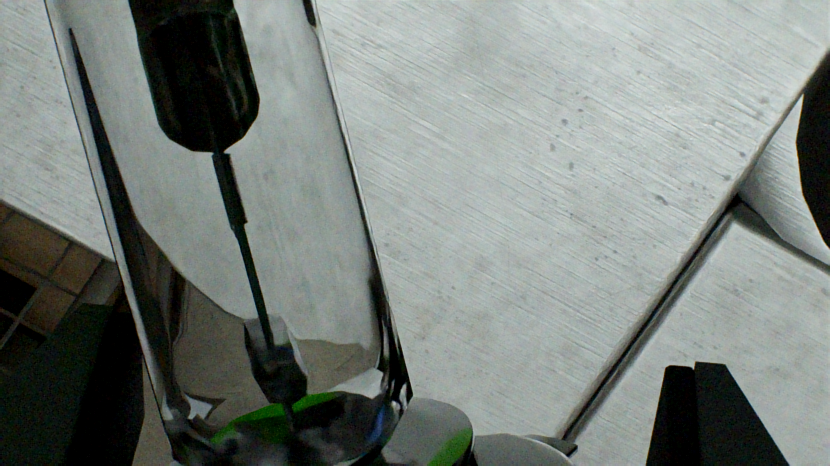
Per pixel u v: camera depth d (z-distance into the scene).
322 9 0.319
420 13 0.315
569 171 0.325
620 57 0.310
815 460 0.347
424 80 0.322
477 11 0.312
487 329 0.349
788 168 0.315
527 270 0.339
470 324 0.349
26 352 1.419
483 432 0.363
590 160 0.323
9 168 0.355
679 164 0.319
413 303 0.349
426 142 0.329
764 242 0.323
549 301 0.342
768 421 0.345
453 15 0.314
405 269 0.346
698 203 0.322
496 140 0.325
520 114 0.321
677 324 0.337
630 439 0.355
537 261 0.337
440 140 0.328
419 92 0.324
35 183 0.356
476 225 0.336
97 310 0.125
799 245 0.323
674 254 0.329
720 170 0.317
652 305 0.337
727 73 0.307
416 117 0.327
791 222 0.321
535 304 0.343
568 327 0.344
